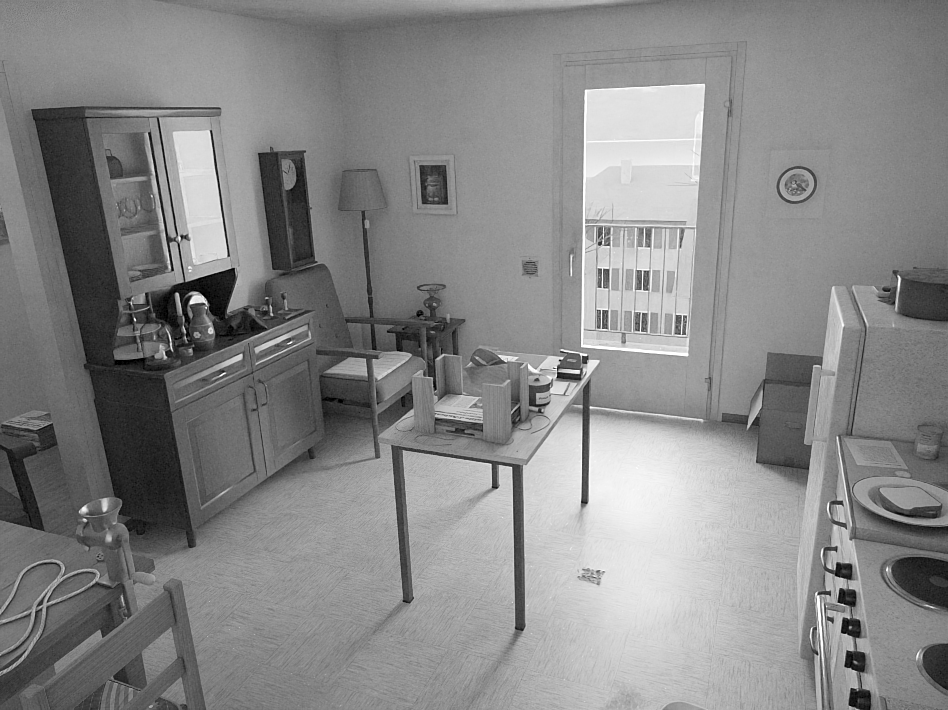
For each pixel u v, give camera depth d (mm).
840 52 3663
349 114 4816
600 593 2900
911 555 1613
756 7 3743
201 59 3630
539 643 2635
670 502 3564
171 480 3174
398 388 4233
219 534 3420
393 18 4147
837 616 1898
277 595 2958
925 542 1630
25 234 2885
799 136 3847
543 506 3568
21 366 4585
